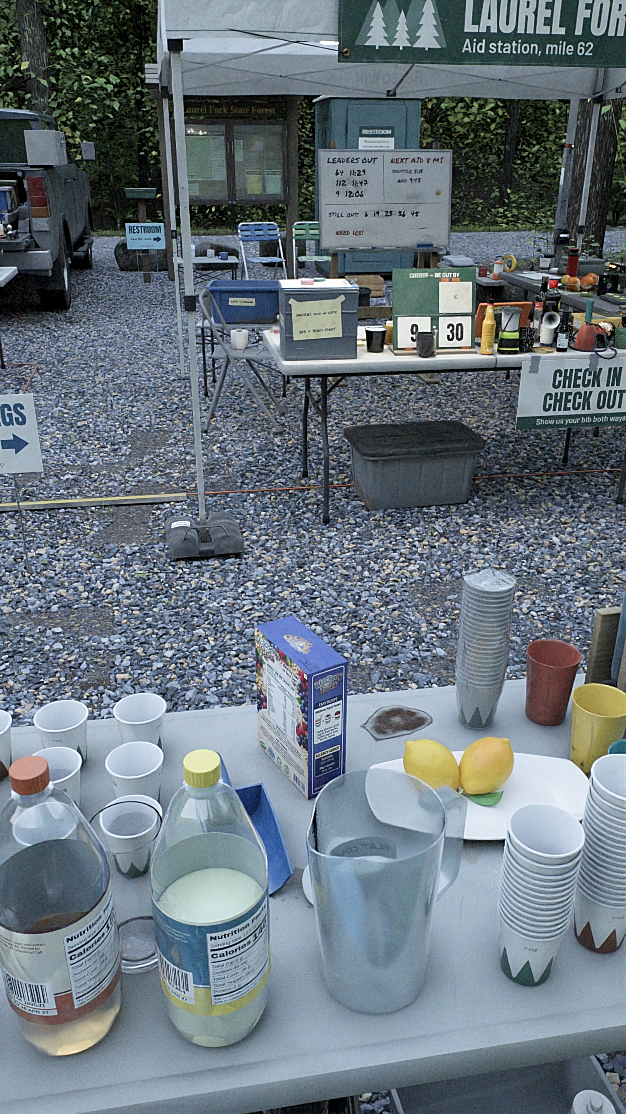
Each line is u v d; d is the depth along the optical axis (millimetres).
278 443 4969
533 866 812
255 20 2869
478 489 4301
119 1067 812
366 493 4003
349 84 5753
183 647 2921
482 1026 853
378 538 3762
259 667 1186
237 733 1279
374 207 5867
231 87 5647
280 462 4647
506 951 883
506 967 895
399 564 3508
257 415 5474
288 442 4968
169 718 1312
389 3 2901
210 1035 806
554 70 5924
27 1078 803
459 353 3668
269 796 1154
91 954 772
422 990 888
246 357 4942
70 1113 775
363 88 5779
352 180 5792
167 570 3460
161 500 4125
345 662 1088
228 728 1290
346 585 3332
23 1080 801
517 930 853
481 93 5914
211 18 2845
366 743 1258
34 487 4307
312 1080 808
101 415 5476
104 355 7064
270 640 1135
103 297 9892
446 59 3008
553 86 5969
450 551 3627
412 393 5980
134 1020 856
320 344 3533
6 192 8087
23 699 2642
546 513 4024
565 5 2997
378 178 5816
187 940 753
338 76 5723
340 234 5882
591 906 898
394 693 1374
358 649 2915
